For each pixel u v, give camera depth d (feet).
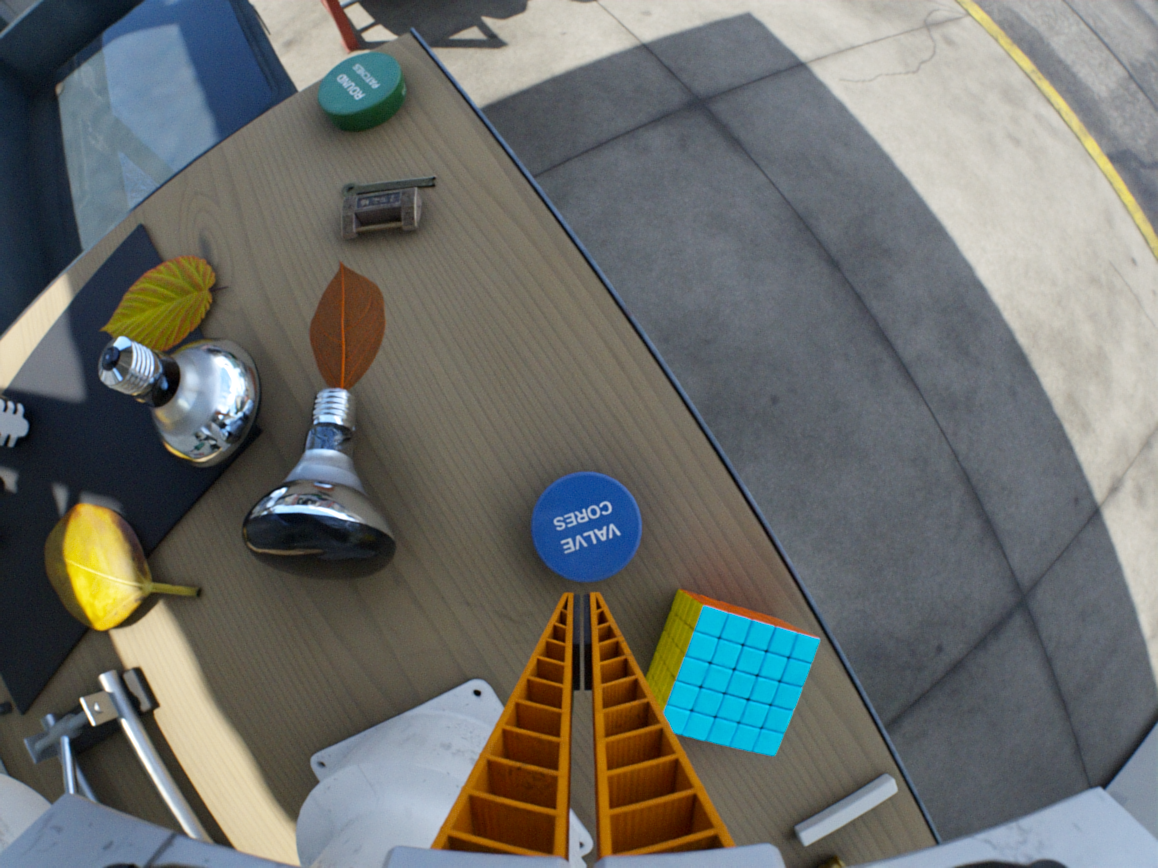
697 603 0.815
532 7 4.607
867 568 3.867
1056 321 4.167
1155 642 3.704
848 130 4.408
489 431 1.026
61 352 1.039
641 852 0.214
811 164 4.340
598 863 0.201
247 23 1.583
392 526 1.001
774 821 0.918
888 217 4.277
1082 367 4.106
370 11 4.634
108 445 1.007
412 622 0.977
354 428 0.978
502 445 1.022
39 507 0.985
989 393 4.060
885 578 3.854
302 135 1.124
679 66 4.486
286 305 1.062
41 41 1.946
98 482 0.995
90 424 1.013
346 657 0.966
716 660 0.772
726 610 0.803
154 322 1.035
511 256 1.073
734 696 0.767
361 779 0.704
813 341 4.107
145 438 1.009
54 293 1.078
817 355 4.092
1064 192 4.394
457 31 4.560
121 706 0.878
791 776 0.932
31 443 1.007
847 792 0.924
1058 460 3.978
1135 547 3.853
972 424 4.021
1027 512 3.915
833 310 4.145
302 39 4.594
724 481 1.013
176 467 1.000
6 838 0.191
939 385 4.066
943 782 3.596
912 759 3.637
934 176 4.358
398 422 1.028
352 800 0.696
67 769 0.749
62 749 0.772
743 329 4.116
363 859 0.538
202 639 0.965
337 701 0.953
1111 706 3.629
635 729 0.351
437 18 4.595
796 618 0.978
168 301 1.048
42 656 0.933
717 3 4.637
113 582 0.923
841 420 4.022
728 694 0.769
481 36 4.545
